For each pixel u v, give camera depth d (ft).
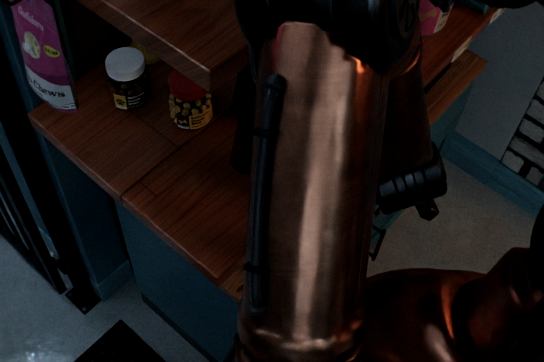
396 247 6.404
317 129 1.141
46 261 5.224
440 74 5.056
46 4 1.978
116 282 5.849
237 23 1.935
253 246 1.222
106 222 5.149
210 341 5.110
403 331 2.190
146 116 3.377
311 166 1.160
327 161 1.156
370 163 1.241
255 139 1.227
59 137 3.263
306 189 1.173
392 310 2.239
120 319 5.775
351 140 1.159
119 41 4.013
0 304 5.783
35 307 5.793
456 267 6.297
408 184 1.964
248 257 1.286
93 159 3.190
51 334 5.646
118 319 5.782
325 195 1.173
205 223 3.002
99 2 1.997
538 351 1.329
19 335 5.614
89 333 5.680
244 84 3.217
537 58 5.557
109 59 3.229
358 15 1.060
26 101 3.734
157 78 3.549
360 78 1.133
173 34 1.891
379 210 4.778
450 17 4.022
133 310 5.846
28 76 2.345
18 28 2.205
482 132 6.592
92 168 3.156
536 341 1.323
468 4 4.066
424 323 2.204
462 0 4.075
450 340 2.131
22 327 5.664
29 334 5.628
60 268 5.364
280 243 1.218
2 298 5.821
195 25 1.920
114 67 3.196
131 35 1.985
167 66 3.609
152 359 5.564
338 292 1.243
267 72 1.169
